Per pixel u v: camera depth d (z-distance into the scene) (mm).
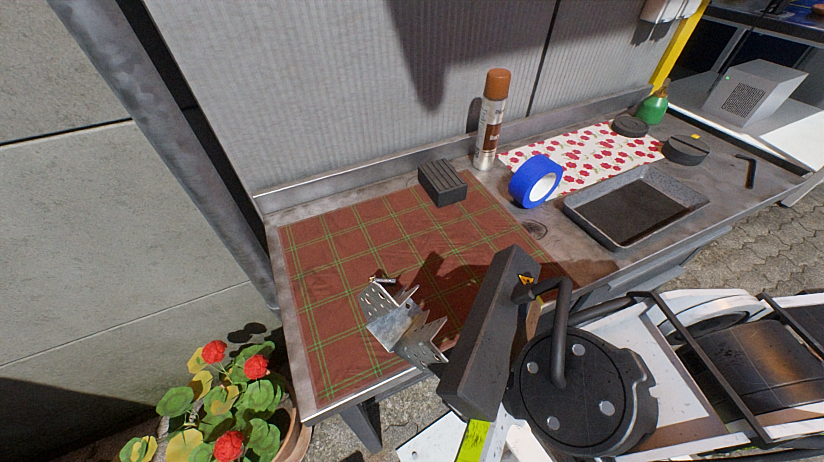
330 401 480
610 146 919
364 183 822
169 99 509
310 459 1128
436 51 705
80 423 1118
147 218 719
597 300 927
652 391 169
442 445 1136
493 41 744
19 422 990
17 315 747
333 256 669
